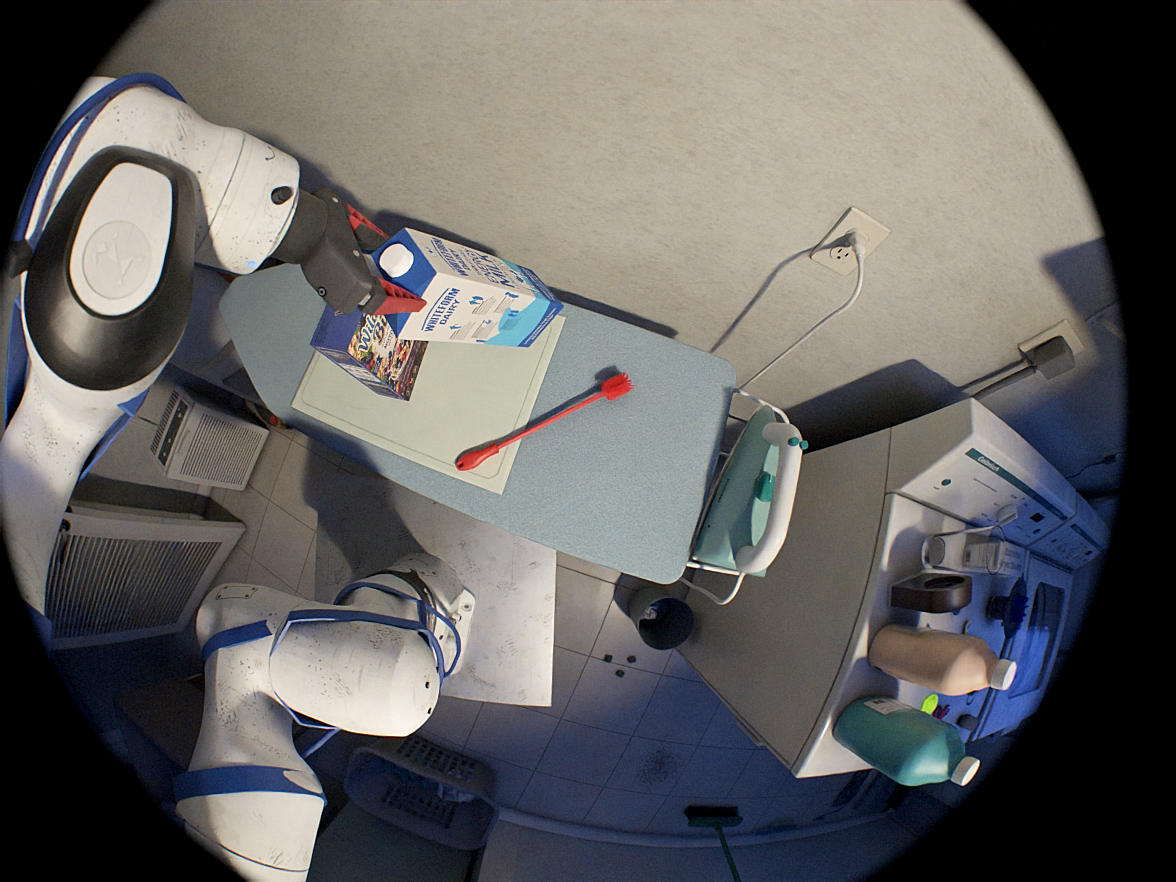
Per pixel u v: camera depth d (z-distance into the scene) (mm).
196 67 304
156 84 69
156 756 405
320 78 375
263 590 253
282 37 287
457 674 519
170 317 101
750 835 839
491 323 427
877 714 312
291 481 1381
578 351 595
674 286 646
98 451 110
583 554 508
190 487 1219
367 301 248
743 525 462
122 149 60
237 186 134
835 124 255
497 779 1026
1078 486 366
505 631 545
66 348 55
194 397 1005
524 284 450
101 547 687
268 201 156
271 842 74
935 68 130
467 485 535
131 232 74
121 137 61
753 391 889
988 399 442
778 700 522
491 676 520
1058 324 211
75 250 50
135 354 86
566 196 532
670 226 515
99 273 63
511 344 497
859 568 505
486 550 584
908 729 240
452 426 558
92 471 665
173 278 97
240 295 641
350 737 1050
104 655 914
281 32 277
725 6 195
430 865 607
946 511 467
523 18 268
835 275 447
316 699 186
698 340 781
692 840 850
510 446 550
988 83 97
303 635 215
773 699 537
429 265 312
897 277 381
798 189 356
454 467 540
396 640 241
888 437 550
